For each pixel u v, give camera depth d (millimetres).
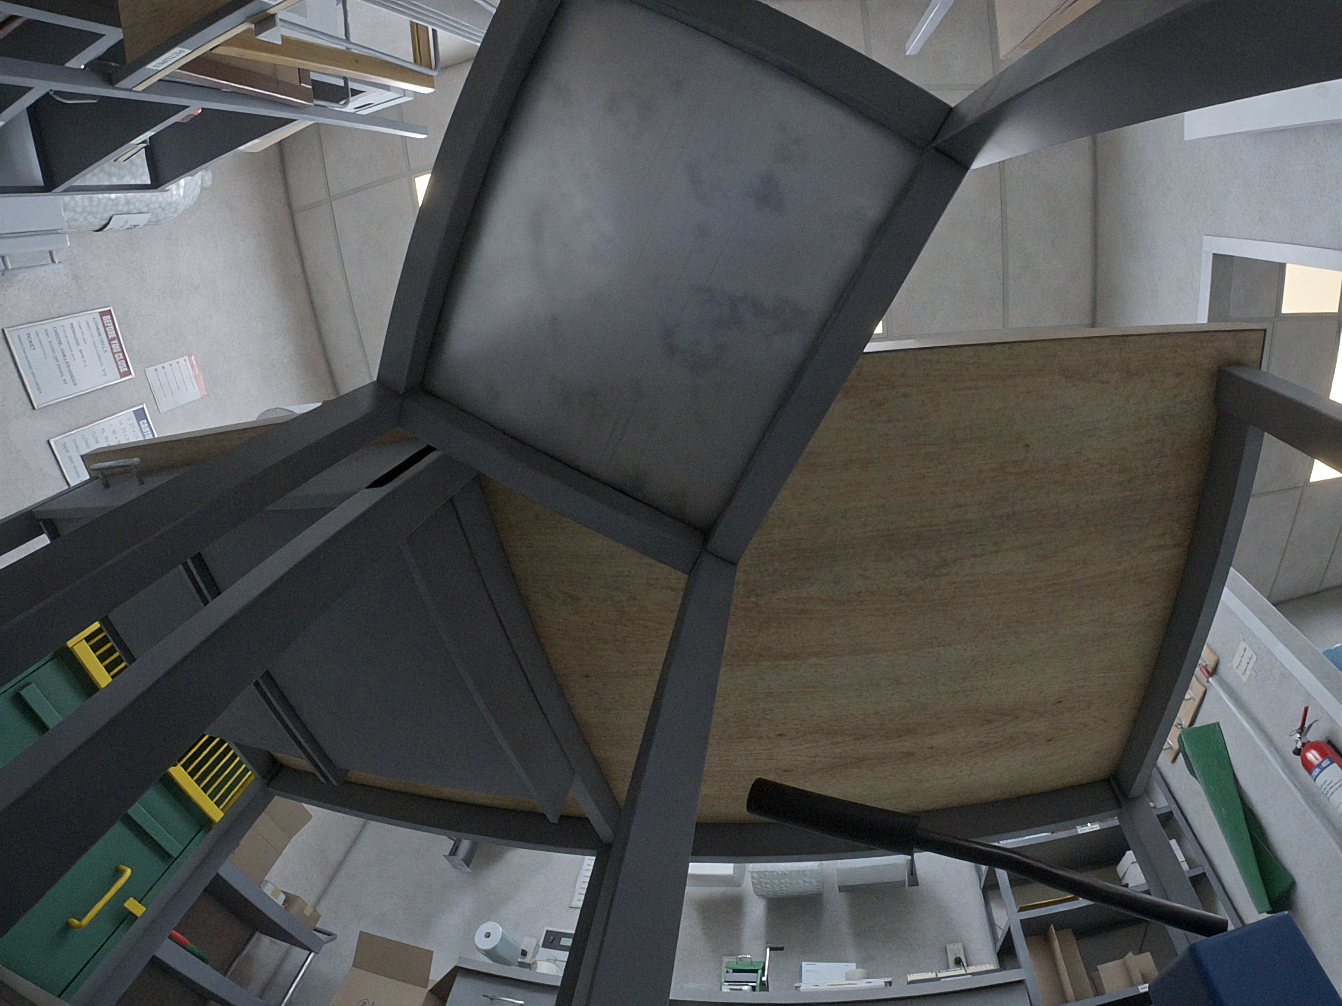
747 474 473
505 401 484
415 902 2013
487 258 436
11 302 1024
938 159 379
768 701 743
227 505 260
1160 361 562
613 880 218
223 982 1058
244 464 281
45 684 779
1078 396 578
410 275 406
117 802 159
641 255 439
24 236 847
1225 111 1242
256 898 1321
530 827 848
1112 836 1972
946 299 2656
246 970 1384
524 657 658
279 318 2375
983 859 307
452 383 478
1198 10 98
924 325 2704
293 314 2478
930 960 1803
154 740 189
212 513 247
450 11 707
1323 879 1063
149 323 1598
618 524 490
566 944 1682
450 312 453
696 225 430
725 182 418
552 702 708
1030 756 805
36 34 486
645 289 449
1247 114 1159
